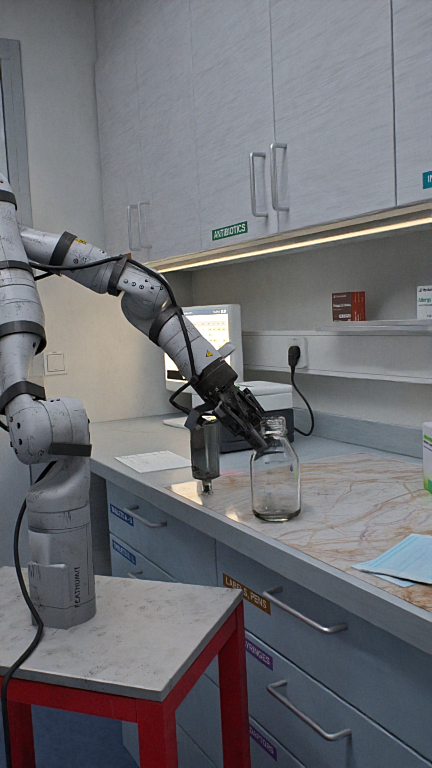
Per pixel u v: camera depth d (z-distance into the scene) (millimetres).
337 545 1057
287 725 1142
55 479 1036
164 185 1969
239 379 2103
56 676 891
